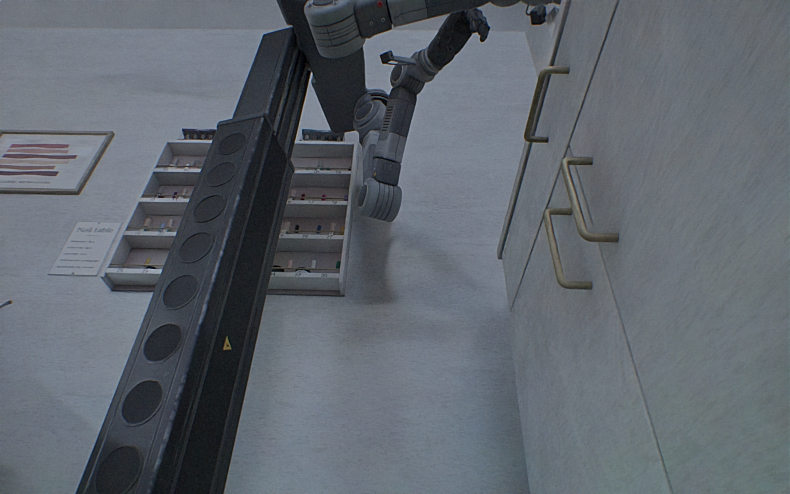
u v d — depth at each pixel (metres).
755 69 0.289
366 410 1.218
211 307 0.739
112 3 2.310
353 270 1.484
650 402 0.401
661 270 0.389
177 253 0.812
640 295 0.423
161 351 0.693
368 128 1.304
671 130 0.378
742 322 0.295
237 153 0.947
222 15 2.337
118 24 2.389
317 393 1.247
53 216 1.633
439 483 1.111
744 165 0.296
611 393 0.476
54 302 1.423
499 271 1.476
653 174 0.405
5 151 1.829
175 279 0.776
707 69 0.335
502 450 1.155
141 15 2.350
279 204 1.026
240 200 0.867
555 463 0.639
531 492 0.748
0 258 1.525
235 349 0.788
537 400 0.730
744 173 0.296
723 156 0.316
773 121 0.274
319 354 1.314
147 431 0.619
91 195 1.693
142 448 0.606
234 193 0.873
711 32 0.331
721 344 0.314
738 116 0.303
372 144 1.260
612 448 0.470
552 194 0.680
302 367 1.291
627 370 0.444
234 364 0.779
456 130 1.888
